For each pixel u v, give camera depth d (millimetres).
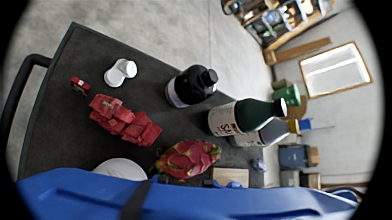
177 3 1755
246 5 3252
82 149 200
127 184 85
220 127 344
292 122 332
